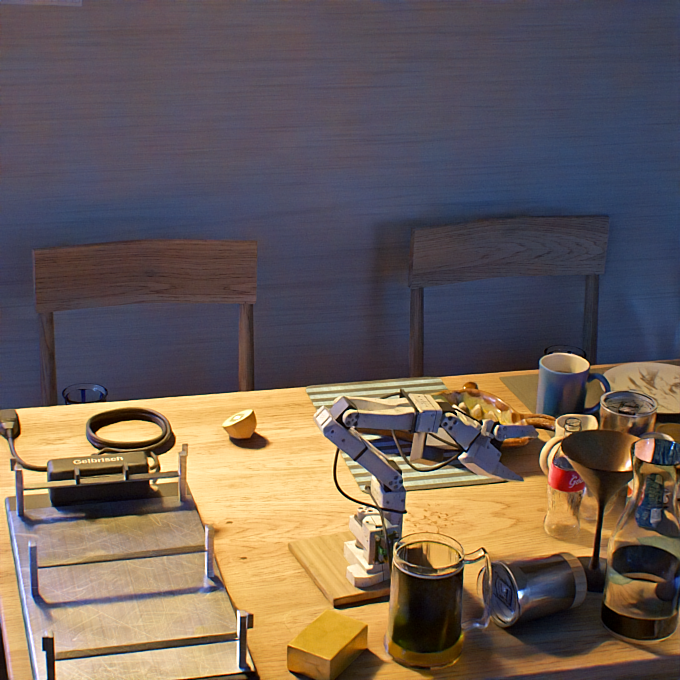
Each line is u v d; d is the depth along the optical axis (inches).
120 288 123.52
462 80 130.46
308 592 87.77
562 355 107.41
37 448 101.24
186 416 105.93
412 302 129.71
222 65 125.16
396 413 86.19
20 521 91.25
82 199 126.51
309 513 95.33
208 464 100.22
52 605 83.86
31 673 80.30
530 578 84.37
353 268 134.43
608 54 132.70
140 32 122.64
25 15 120.08
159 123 125.70
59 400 132.50
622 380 112.25
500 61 130.63
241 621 78.56
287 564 90.22
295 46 126.01
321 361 136.99
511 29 129.82
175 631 82.18
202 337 133.47
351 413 85.13
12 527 90.66
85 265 121.88
